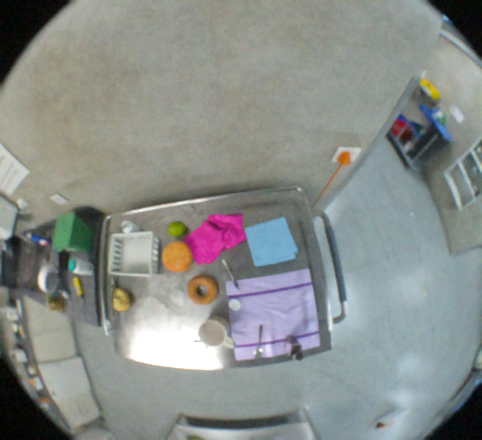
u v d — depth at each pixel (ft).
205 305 1.730
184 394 3.394
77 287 1.843
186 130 1.414
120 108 0.974
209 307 1.722
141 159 1.613
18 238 2.202
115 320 1.603
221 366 1.467
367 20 0.404
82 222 1.977
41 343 1.586
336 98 1.199
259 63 0.904
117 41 0.448
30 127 0.506
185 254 1.790
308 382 3.556
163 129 1.335
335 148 1.885
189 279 1.832
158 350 1.506
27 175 0.926
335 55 0.792
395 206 5.553
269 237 1.951
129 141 1.335
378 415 2.264
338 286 1.847
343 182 2.716
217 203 2.155
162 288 1.790
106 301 2.139
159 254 1.935
